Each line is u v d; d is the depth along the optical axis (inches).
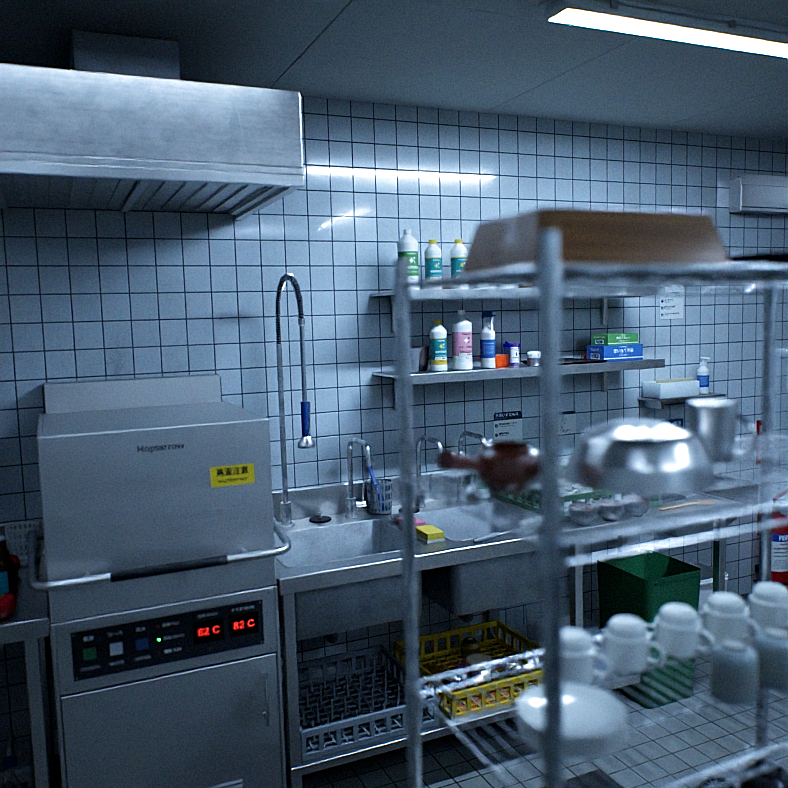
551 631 37.84
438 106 125.36
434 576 113.66
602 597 133.23
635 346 136.47
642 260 43.01
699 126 144.32
